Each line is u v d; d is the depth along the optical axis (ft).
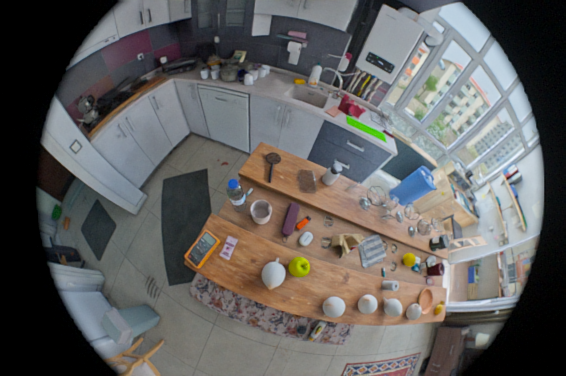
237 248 1.650
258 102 3.469
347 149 3.763
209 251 1.479
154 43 2.478
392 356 2.570
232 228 1.757
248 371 2.109
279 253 1.727
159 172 4.556
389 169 6.231
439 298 1.613
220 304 2.134
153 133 3.631
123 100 2.161
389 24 1.788
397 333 3.130
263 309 2.259
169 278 3.024
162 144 4.250
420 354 2.395
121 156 2.672
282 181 2.251
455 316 2.654
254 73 3.334
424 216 5.633
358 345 2.920
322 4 1.569
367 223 2.184
